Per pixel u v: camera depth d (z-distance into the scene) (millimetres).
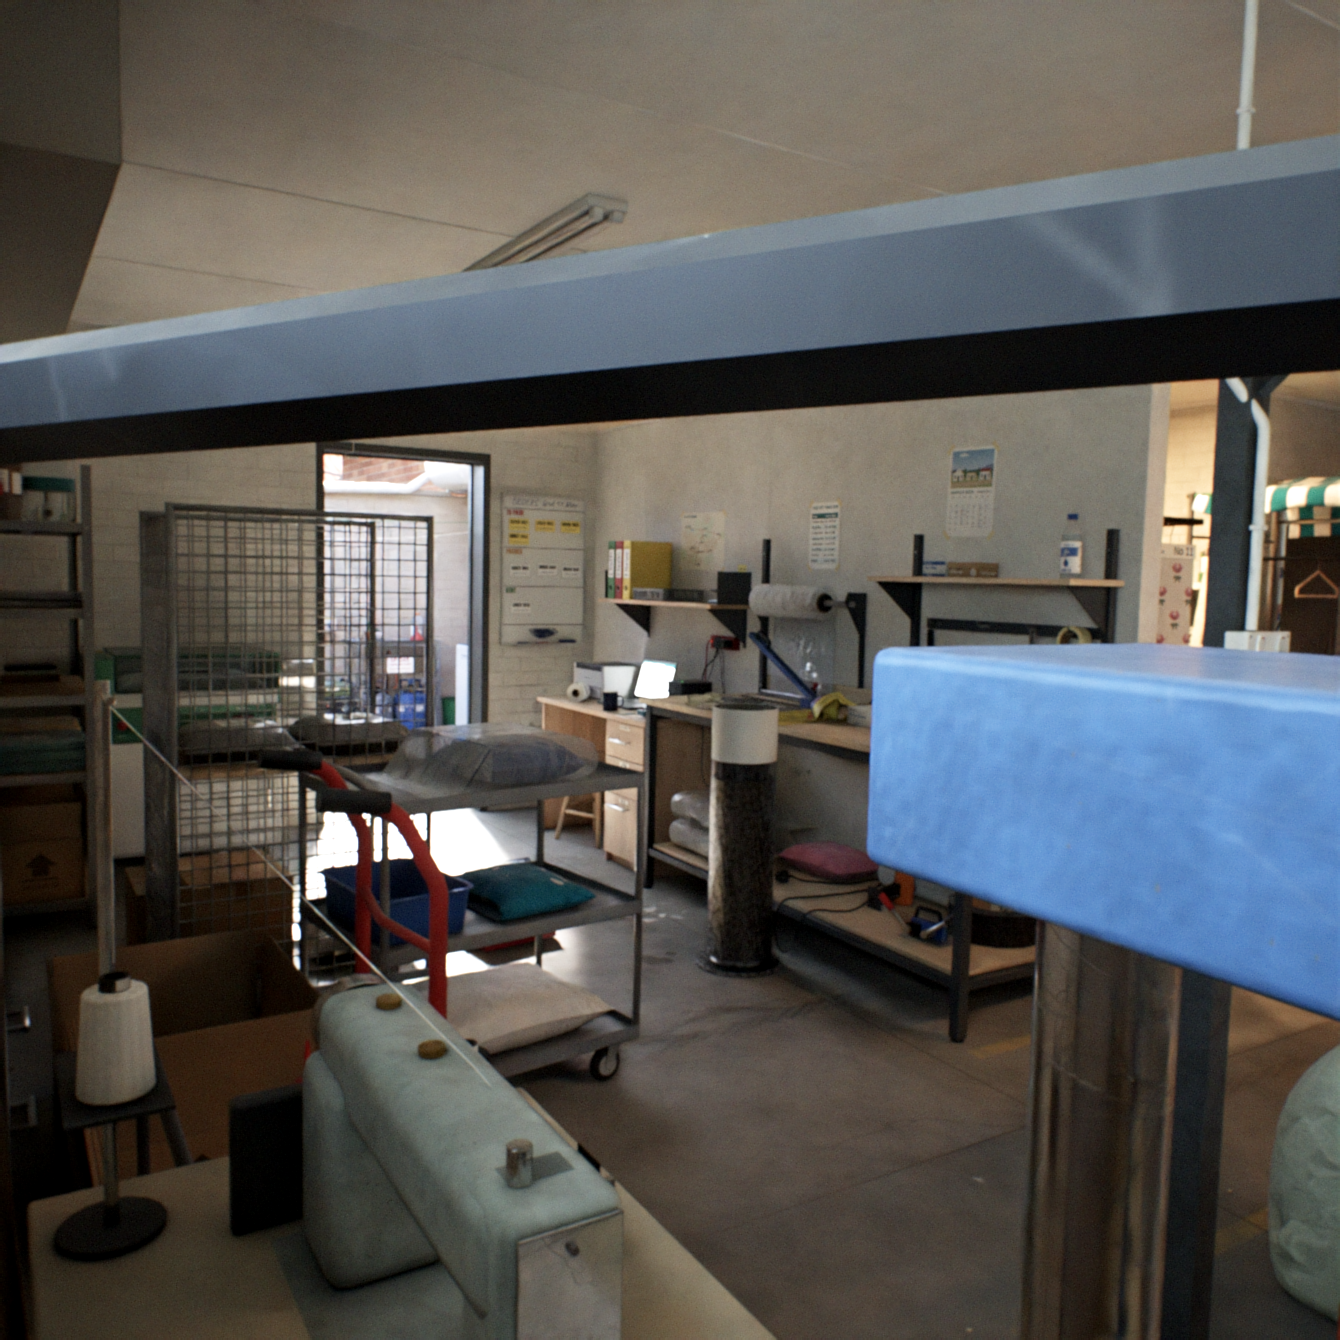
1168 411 3672
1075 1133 250
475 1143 797
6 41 1880
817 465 5085
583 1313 726
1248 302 56
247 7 2386
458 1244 752
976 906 4007
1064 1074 251
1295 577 8397
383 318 83
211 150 3224
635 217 3735
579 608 6929
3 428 108
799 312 68
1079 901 205
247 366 91
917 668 239
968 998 3865
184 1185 1187
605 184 3427
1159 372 62
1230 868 180
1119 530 3692
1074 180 63
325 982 3442
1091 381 64
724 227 3819
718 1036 3494
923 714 238
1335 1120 2142
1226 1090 3200
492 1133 812
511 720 6764
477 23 2442
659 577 6131
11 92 1889
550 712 6236
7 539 5326
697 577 5968
